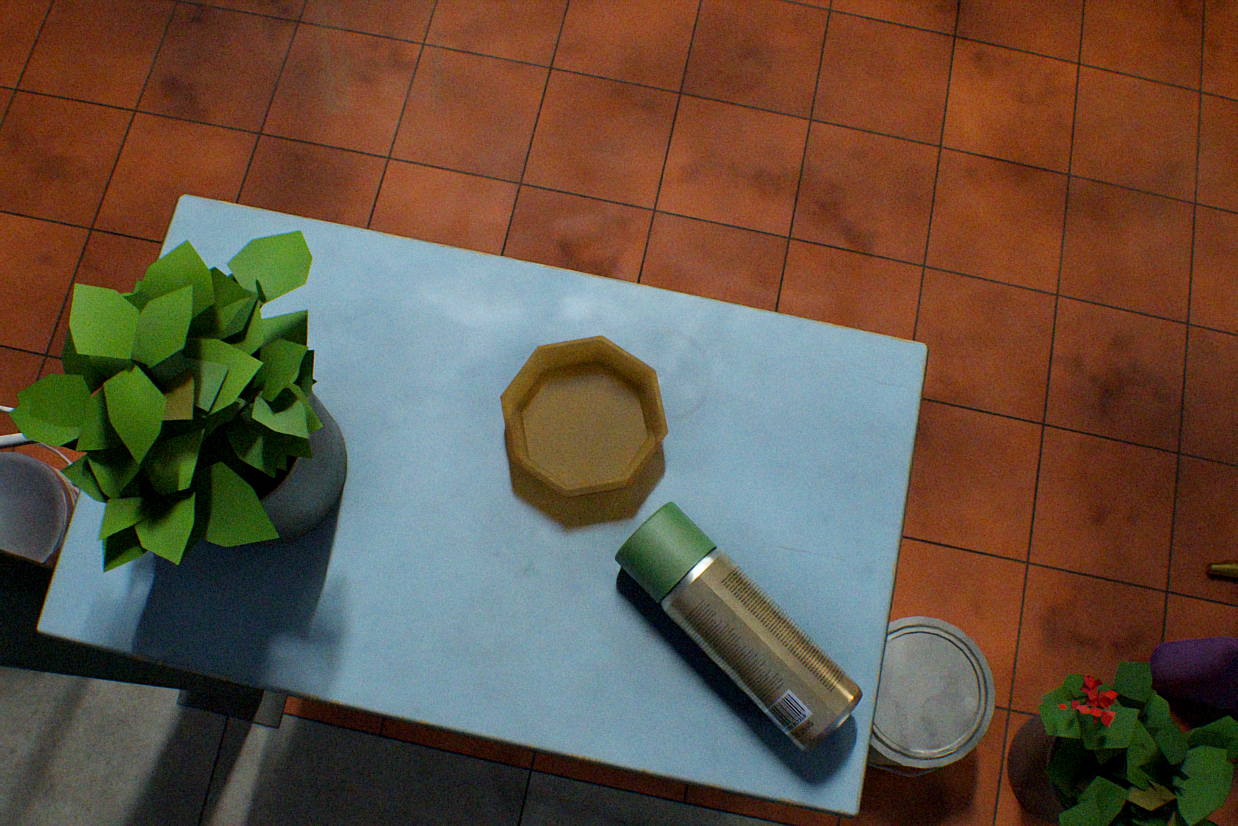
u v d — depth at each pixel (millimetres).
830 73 1631
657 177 1582
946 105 1622
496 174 1579
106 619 680
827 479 712
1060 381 1516
